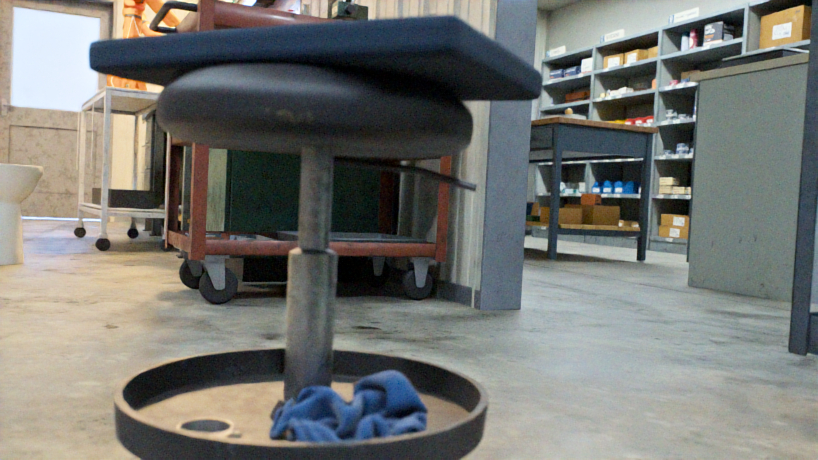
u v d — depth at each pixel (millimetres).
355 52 616
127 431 665
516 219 2312
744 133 3156
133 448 658
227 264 3007
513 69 708
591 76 7242
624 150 4736
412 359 947
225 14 2050
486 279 2279
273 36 651
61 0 6720
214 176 2884
